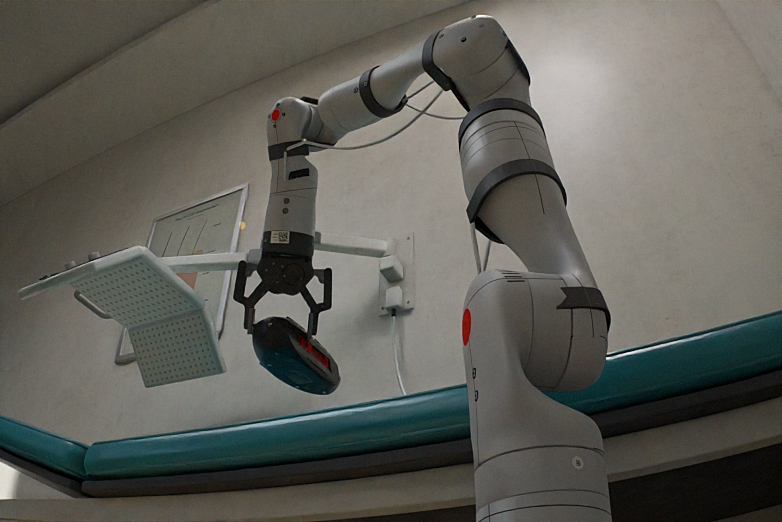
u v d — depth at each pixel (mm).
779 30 1350
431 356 1578
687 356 592
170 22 2495
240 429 768
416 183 1937
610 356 634
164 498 809
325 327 1767
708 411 588
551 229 549
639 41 1902
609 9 2049
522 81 771
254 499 754
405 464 681
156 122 2880
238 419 1710
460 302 1632
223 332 1921
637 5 2006
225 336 1908
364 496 701
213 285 2053
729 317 1309
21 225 3029
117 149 2960
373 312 1728
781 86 1489
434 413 675
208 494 785
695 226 1469
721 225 1439
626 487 775
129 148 2902
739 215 1431
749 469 757
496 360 442
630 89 1802
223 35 2513
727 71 1689
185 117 2816
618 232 1553
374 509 689
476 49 735
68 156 3028
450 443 664
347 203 2012
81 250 2575
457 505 676
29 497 1884
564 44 2033
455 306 1632
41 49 2650
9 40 2582
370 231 1902
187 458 778
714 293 1356
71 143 2957
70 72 2778
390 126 2143
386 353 1637
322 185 2113
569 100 1876
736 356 572
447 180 1891
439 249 1757
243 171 2354
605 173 1670
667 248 1470
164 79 2680
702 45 1785
